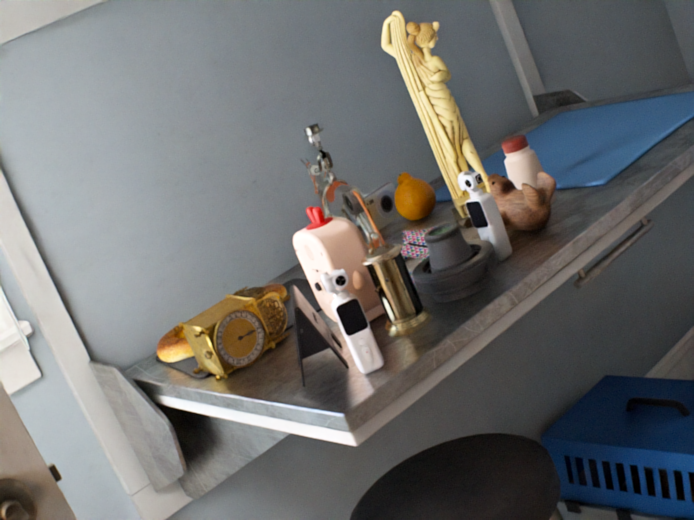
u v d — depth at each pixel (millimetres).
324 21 1868
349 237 1265
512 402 2140
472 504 1474
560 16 2281
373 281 1205
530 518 1432
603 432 1991
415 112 1998
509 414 2134
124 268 1610
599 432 1997
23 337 1462
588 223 1320
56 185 1541
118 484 1587
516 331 2153
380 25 1951
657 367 2454
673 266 2519
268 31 1792
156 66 1654
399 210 1678
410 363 1114
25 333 1462
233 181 1740
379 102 1943
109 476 1578
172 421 1509
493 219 1300
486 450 1616
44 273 1504
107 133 1597
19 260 1479
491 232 1302
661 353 2477
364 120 1919
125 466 1574
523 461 1536
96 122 1586
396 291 1195
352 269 1269
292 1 1825
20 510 922
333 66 1878
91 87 1581
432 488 1568
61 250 1544
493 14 2144
